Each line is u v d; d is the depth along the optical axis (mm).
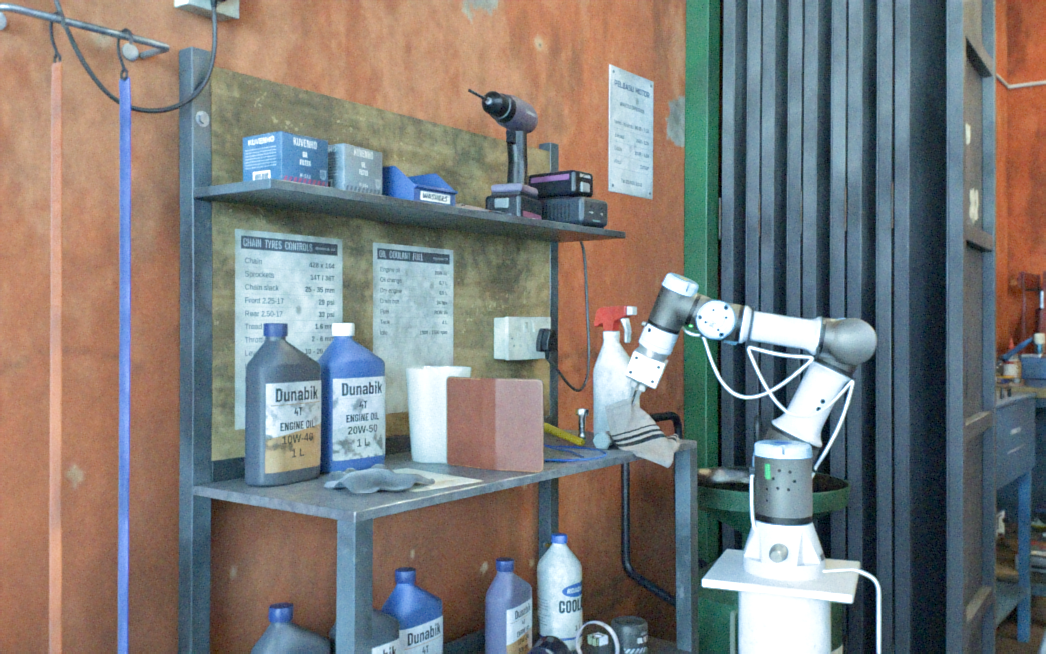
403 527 1767
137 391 1351
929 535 2435
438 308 1791
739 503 2017
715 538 2627
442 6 1853
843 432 2428
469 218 1621
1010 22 5905
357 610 1182
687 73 2627
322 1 1617
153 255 1370
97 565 1306
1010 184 5906
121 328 1274
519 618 1769
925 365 2417
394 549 1749
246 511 1495
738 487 2349
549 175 1936
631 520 2412
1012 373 4020
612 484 2342
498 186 1812
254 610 1508
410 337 1731
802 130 2505
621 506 2242
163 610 1384
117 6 1329
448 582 1866
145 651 1362
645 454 1710
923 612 2403
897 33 2352
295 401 1385
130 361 1343
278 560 1544
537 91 2097
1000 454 3030
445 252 1806
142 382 1357
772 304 2539
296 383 1386
